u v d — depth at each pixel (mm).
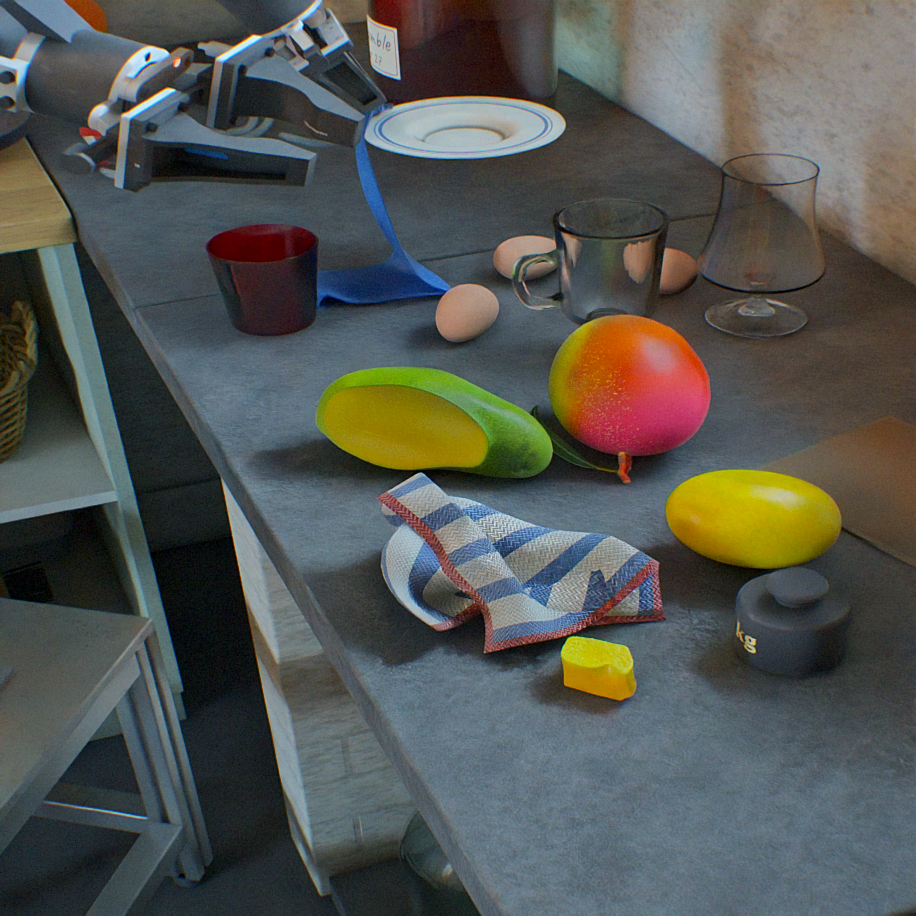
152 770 1669
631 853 752
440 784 795
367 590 938
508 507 1011
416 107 1253
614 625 903
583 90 1712
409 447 1032
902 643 883
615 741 820
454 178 1501
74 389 1831
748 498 905
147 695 1571
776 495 907
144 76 764
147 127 729
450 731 829
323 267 1335
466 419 1009
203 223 1423
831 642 849
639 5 1566
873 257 1326
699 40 1480
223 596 2279
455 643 893
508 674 868
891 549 957
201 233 1403
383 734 851
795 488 915
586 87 1721
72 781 1956
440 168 1524
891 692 847
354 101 1161
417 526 909
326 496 1028
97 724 1476
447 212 1430
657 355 1013
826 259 1323
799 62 1338
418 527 909
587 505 1011
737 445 1070
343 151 1571
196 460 2317
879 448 1057
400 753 824
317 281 1295
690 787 789
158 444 2276
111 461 1702
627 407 1006
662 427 1011
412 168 1526
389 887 1735
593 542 898
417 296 1279
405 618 914
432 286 1254
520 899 729
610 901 727
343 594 936
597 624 903
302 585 947
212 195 1480
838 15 1266
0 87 772
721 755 808
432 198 1460
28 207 1466
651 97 1603
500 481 1038
